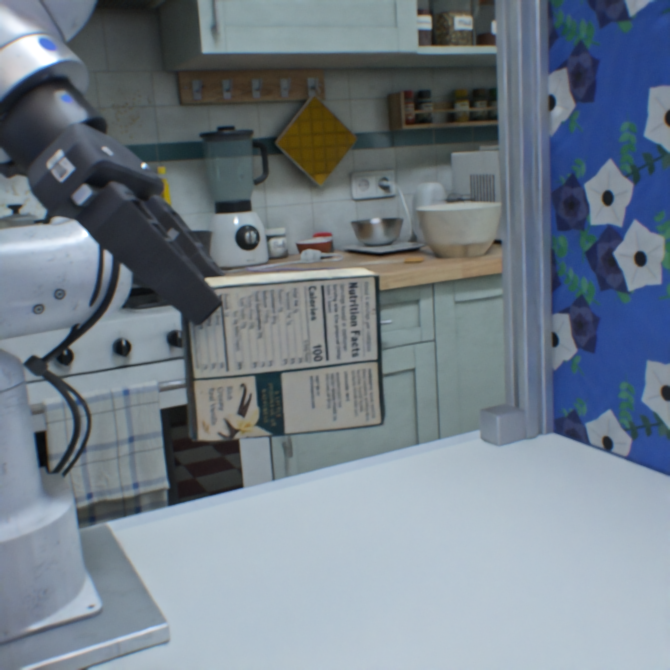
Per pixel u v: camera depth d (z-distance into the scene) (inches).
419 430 83.20
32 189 16.07
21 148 17.30
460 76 105.50
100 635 23.04
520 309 36.82
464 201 100.64
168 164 91.20
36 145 17.14
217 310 17.37
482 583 25.54
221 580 26.82
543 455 35.79
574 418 37.07
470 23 94.57
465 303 83.61
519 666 21.33
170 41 86.30
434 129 105.00
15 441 23.43
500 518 29.96
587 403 36.18
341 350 18.11
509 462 35.25
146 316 68.72
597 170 33.60
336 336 18.04
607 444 35.47
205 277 18.90
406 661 21.86
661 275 31.52
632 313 33.10
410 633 23.13
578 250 35.25
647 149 31.20
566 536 28.24
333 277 17.80
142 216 16.38
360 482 34.17
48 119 17.11
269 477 75.66
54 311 23.68
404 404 82.32
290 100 95.44
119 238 16.44
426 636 22.93
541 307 37.04
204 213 93.81
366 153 101.44
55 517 23.87
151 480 68.06
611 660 21.32
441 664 21.63
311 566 27.35
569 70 34.13
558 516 29.80
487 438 37.84
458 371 84.55
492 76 107.57
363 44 84.53
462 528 29.37
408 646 22.52
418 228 100.17
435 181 106.30
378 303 18.07
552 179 36.00
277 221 97.78
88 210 16.35
